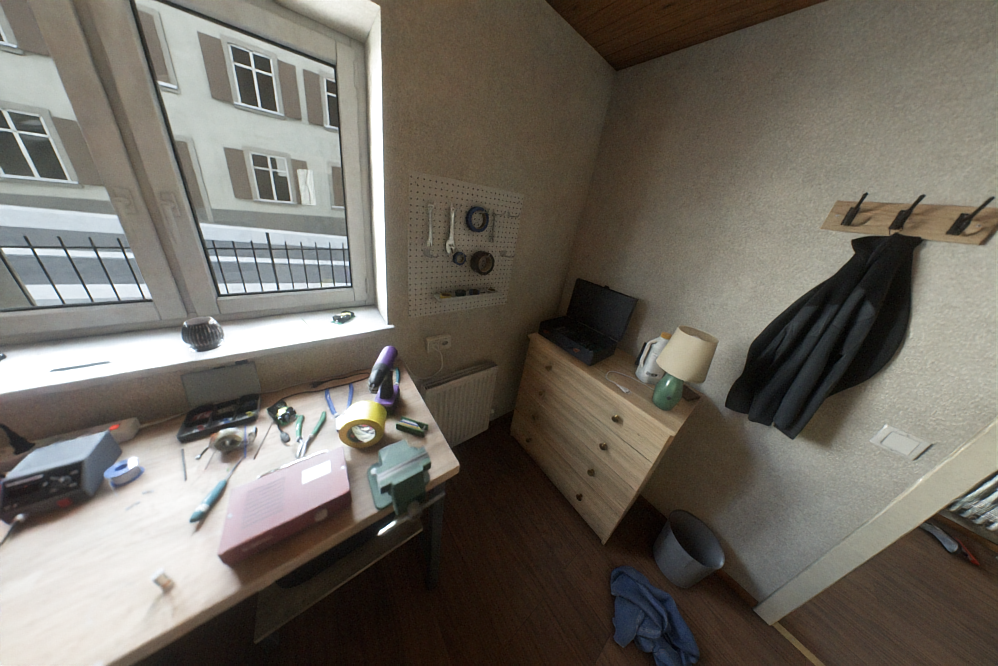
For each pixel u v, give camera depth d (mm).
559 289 1782
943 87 635
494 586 1075
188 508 528
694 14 897
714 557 1120
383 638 896
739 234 1015
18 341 654
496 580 1095
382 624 927
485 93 949
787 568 1004
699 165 1092
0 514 441
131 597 403
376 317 1131
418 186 916
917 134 674
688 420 1254
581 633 976
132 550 454
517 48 954
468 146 992
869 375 783
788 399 857
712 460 1186
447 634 928
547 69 1067
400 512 555
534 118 1124
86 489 503
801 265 887
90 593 398
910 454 739
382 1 676
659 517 1418
